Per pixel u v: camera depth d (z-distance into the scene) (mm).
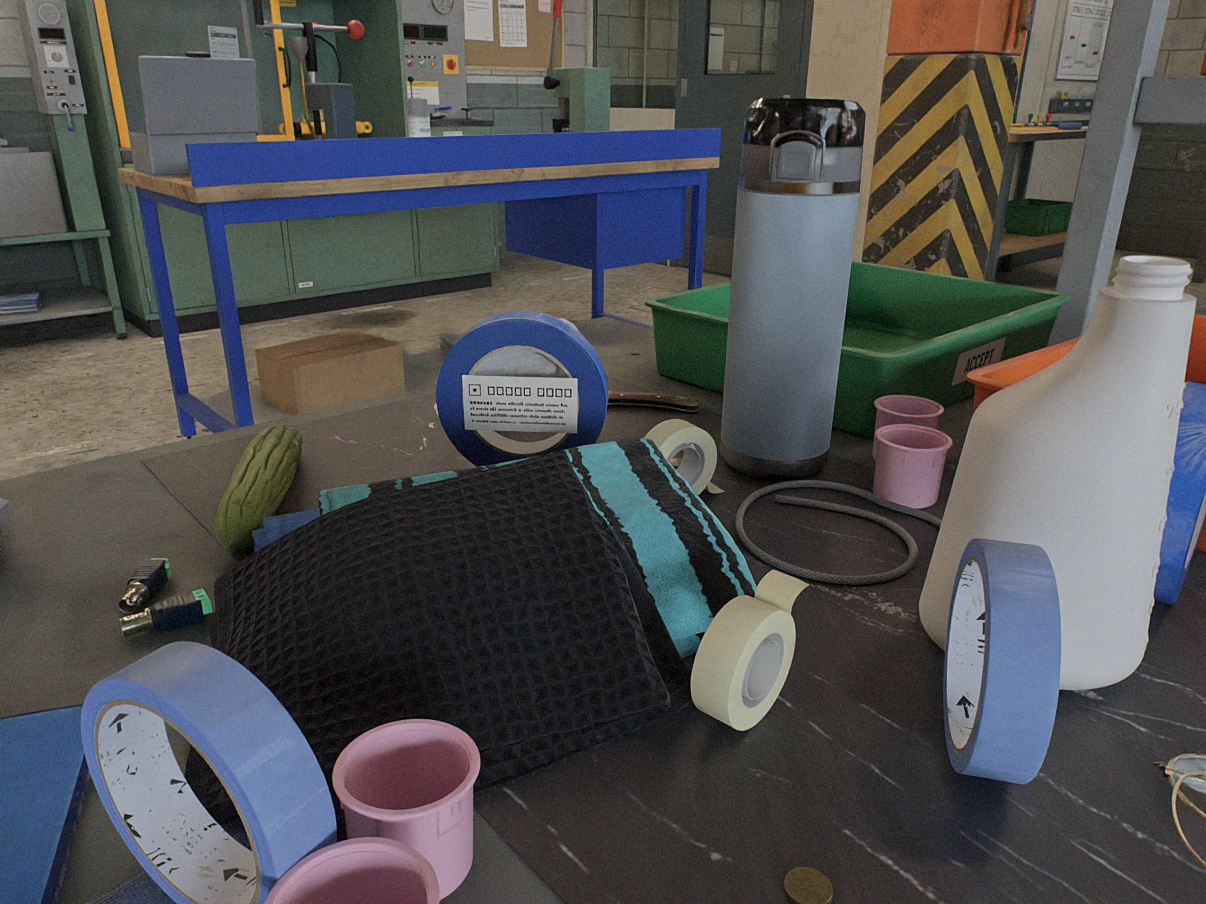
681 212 3402
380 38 4658
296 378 2626
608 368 905
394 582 401
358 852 274
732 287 616
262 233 4364
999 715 319
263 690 274
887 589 502
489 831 338
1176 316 358
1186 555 448
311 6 4895
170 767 321
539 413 618
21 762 362
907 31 3593
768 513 592
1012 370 664
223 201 2225
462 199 2696
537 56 5917
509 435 652
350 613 395
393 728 325
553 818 343
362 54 4839
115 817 307
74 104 3806
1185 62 6207
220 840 318
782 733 389
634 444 543
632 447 540
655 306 842
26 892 303
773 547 548
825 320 592
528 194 2846
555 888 313
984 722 321
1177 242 6505
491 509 439
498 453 632
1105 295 371
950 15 3448
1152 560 391
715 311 925
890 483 598
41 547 545
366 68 4842
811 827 339
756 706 389
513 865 323
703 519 475
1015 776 334
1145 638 410
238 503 530
